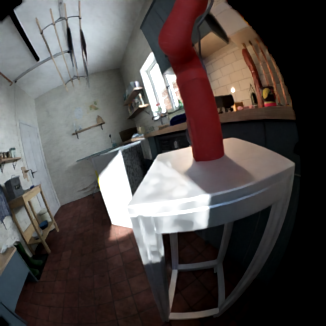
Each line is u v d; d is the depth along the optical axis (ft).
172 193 0.568
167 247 3.075
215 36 1.127
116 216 4.809
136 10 3.153
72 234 5.171
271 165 0.269
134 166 4.371
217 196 0.402
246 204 0.337
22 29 1.421
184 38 0.505
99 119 9.266
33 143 7.286
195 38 1.520
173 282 1.659
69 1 1.558
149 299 1.763
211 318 0.662
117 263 3.095
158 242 0.631
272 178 0.225
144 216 0.583
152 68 5.920
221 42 1.244
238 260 1.176
